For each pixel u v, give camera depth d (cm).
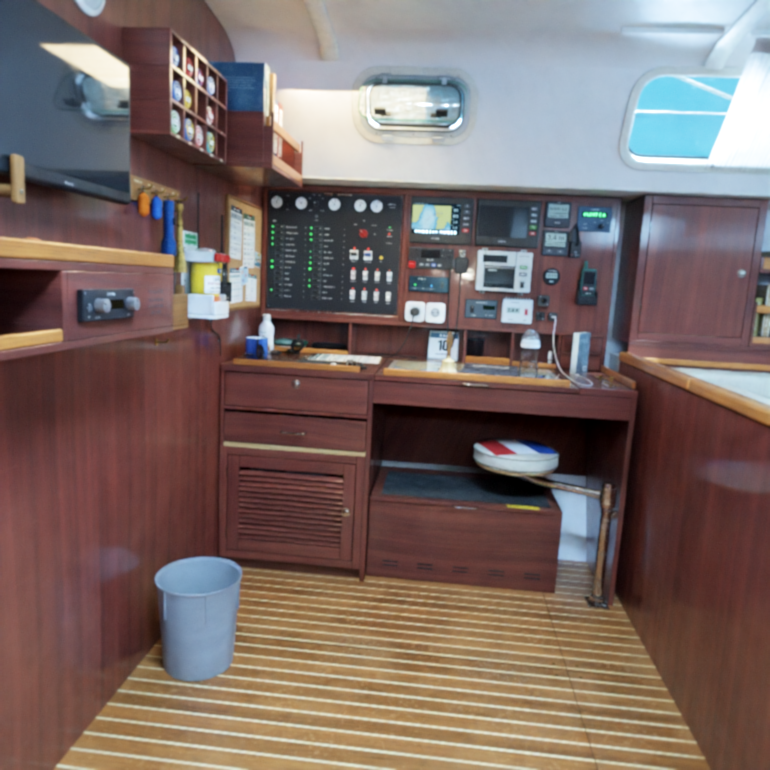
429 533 242.5
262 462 239.1
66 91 117.5
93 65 125.5
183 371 202.5
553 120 231.0
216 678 180.3
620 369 257.3
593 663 197.3
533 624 218.3
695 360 256.1
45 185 116.2
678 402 192.6
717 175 236.6
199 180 205.0
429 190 266.4
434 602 229.8
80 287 112.6
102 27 144.2
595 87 222.7
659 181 240.3
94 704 161.0
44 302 108.0
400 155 245.1
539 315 269.0
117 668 171.9
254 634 203.3
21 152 106.4
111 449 160.9
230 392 236.1
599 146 234.8
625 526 236.7
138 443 175.2
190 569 193.8
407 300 274.4
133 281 131.5
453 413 293.6
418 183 253.6
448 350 235.0
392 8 196.7
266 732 160.0
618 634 214.8
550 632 213.8
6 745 127.5
